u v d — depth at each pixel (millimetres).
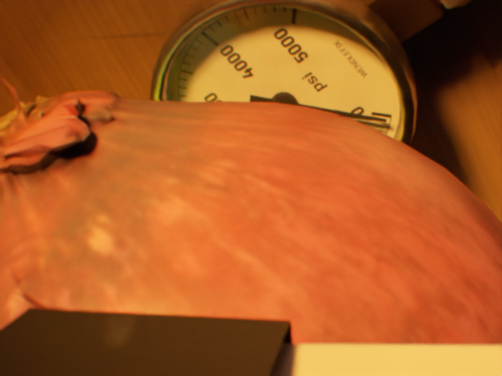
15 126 123
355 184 119
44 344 55
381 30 317
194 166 118
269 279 109
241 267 110
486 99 361
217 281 109
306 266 111
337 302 110
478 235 125
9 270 114
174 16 353
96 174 118
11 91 125
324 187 118
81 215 115
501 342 119
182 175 117
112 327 59
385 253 115
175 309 108
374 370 57
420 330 113
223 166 118
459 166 376
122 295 109
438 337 114
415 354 59
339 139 126
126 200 115
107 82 368
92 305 109
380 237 116
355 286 112
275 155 120
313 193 117
